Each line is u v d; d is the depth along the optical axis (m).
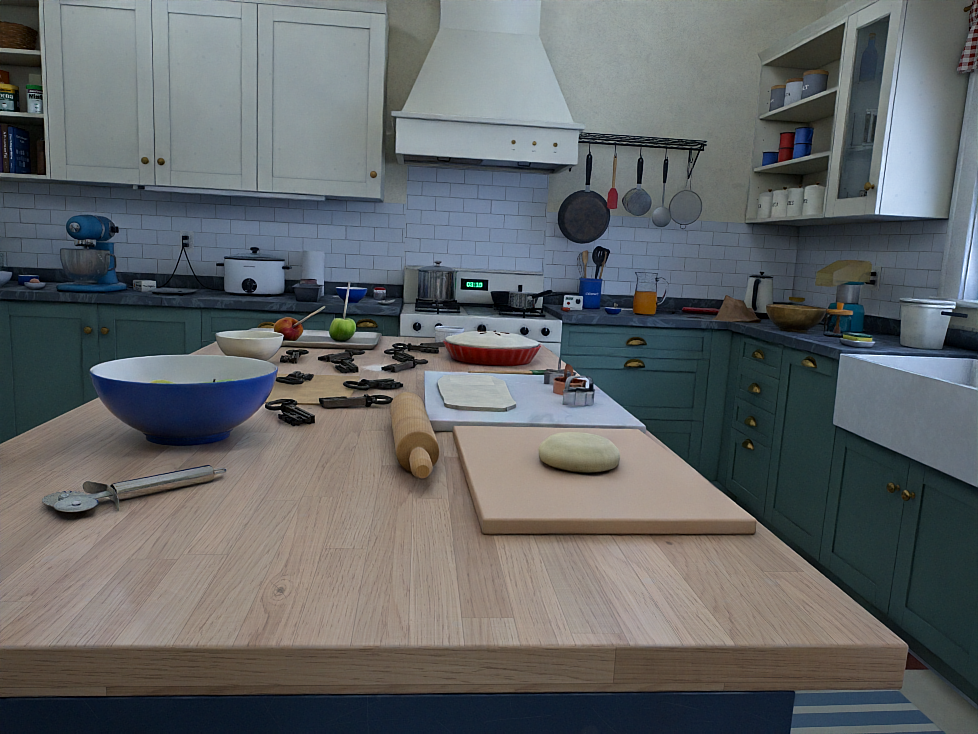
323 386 1.481
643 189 3.887
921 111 2.924
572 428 1.174
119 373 1.101
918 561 2.266
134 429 1.102
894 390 2.310
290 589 0.626
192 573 0.646
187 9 3.429
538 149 3.512
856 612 0.638
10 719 0.529
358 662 0.547
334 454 1.027
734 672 0.577
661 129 4.045
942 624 2.155
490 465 0.951
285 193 3.619
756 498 3.330
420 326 3.417
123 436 1.062
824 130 3.932
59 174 3.494
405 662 0.550
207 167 3.557
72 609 0.575
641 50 3.967
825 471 2.780
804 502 2.936
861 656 0.585
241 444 1.053
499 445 1.050
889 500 2.401
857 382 2.505
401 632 0.566
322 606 0.600
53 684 0.528
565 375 1.471
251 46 3.480
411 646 0.549
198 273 3.936
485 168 3.962
